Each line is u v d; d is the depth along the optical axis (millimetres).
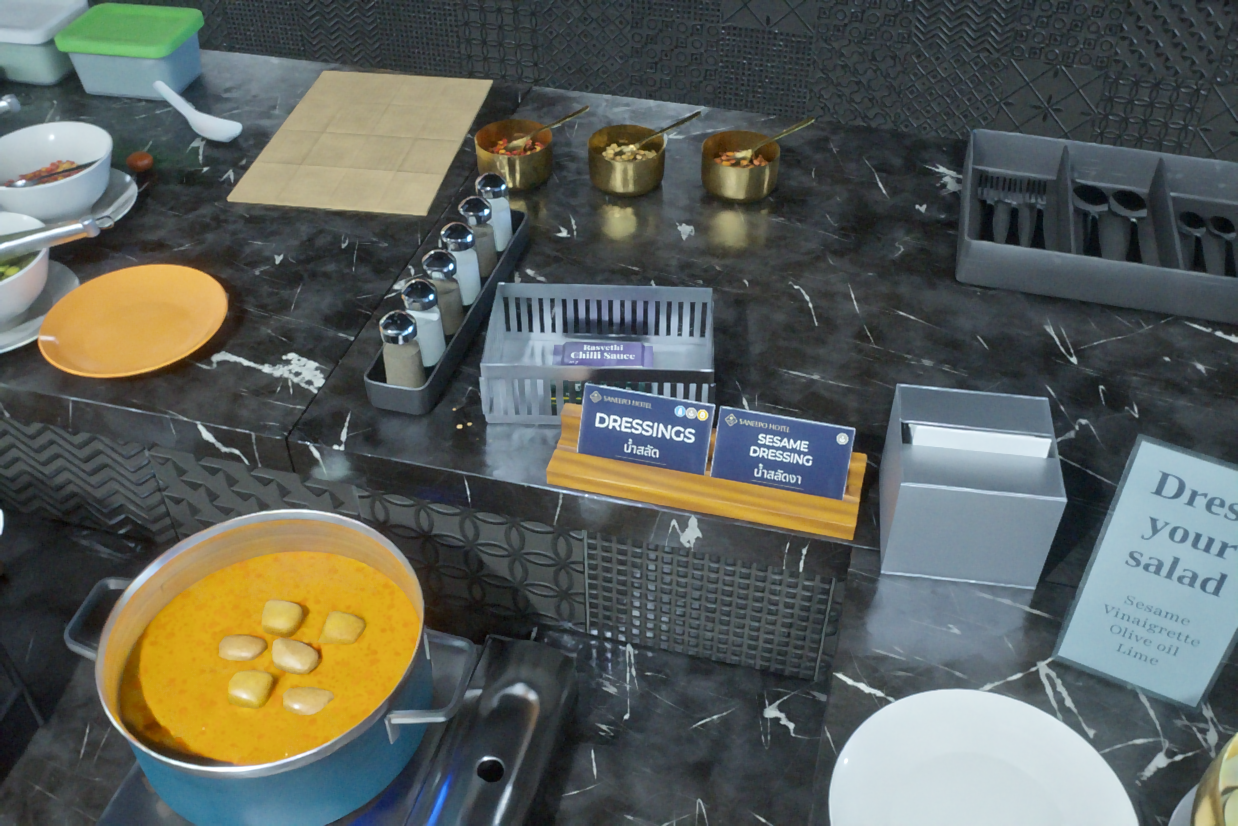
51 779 1028
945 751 797
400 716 863
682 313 1183
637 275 1233
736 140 1376
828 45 2446
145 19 1541
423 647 922
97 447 1157
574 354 1106
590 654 1136
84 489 1211
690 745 1060
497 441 1041
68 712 1081
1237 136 2346
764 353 1135
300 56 2786
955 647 872
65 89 1563
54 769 1036
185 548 963
